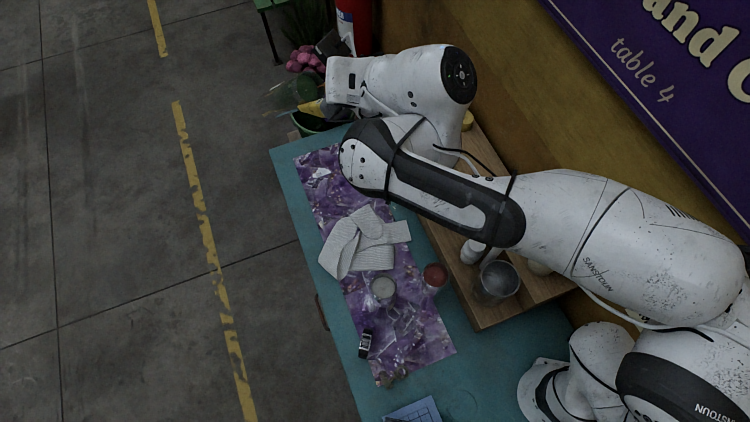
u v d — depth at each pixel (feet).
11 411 5.498
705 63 1.588
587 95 2.306
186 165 7.132
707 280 1.018
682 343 1.155
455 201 1.336
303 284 6.163
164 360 5.736
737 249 1.056
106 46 8.450
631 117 2.073
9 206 6.865
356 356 3.278
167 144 7.340
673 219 1.103
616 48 1.950
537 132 2.881
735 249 1.049
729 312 1.115
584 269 1.209
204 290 6.159
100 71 8.150
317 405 5.442
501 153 3.478
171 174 7.063
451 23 3.507
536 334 3.318
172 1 9.006
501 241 1.293
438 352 3.272
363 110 1.883
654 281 1.078
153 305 6.078
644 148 2.064
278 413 5.411
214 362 5.708
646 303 1.117
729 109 1.564
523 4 2.547
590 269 1.192
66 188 6.991
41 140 7.445
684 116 1.746
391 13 4.794
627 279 1.121
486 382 3.172
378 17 5.294
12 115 7.715
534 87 2.735
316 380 5.576
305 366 5.657
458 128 1.684
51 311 6.075
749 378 1.062
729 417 1.038
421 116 1.709
